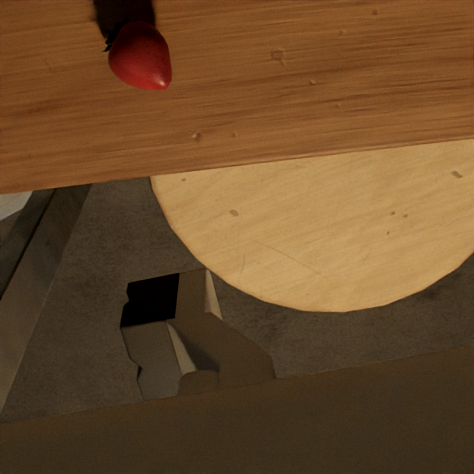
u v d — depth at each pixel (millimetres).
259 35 345
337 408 103
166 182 683
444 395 101
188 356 141
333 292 721
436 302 1228
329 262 711
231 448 101
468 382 102
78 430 109
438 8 342
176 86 352
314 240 704
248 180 685
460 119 359
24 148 360
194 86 352
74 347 1245
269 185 687
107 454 104
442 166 683
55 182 366
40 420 114
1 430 113
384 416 100
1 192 368
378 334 1246
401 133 360
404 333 1246
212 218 695
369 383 106
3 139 359
